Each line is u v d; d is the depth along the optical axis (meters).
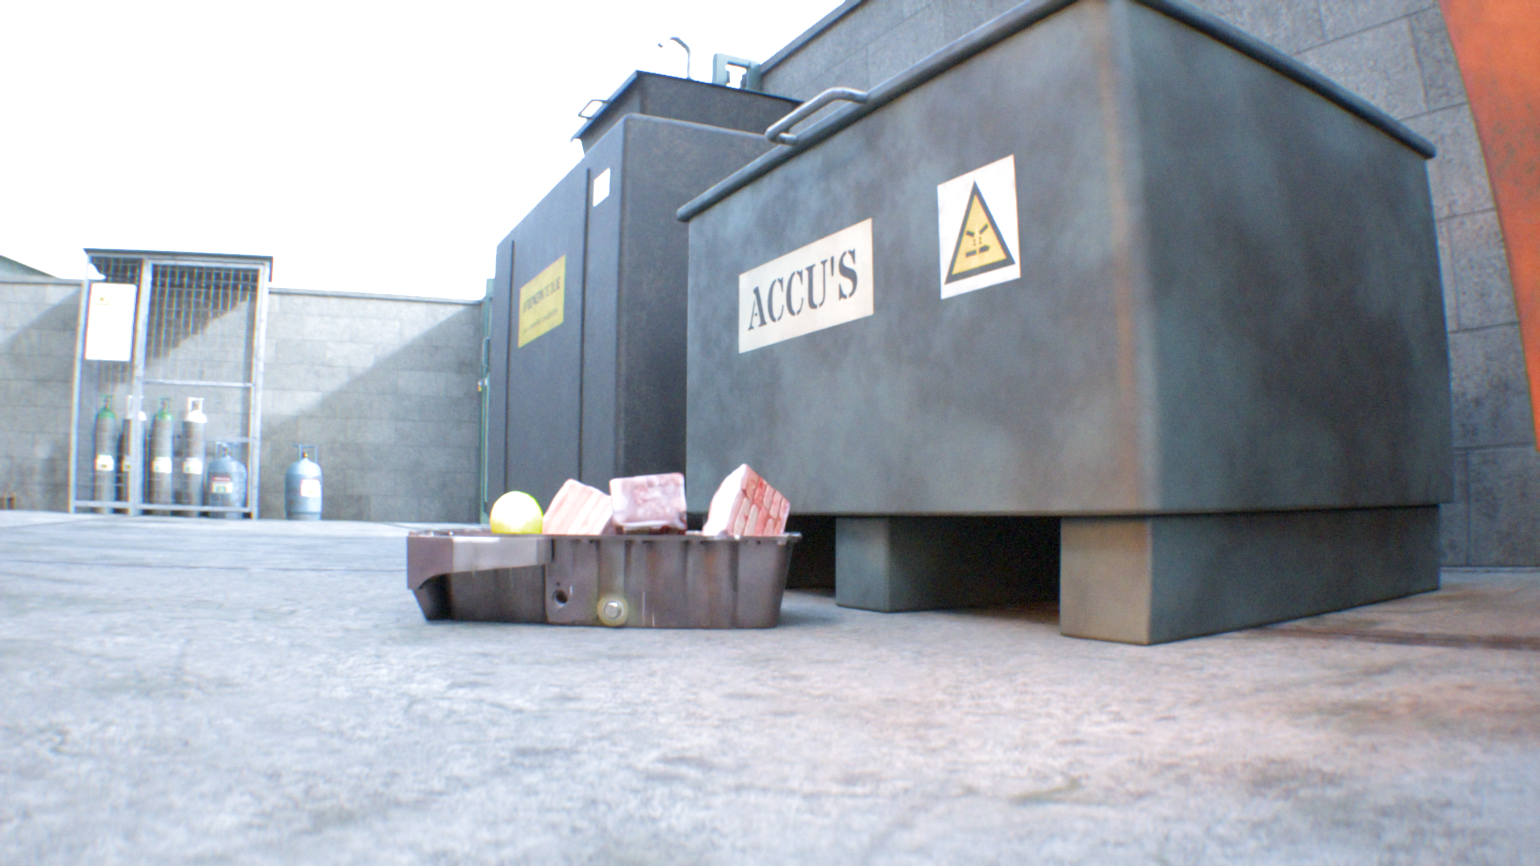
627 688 0.707
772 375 1.452
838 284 1.302
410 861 0.324
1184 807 0.383
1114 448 0.880
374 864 0.316
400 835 0.351
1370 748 0.437
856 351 1.261
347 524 6.425
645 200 2.136
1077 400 0.923
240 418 7.692
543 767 0.474
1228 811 0.370
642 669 0.797
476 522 8.590
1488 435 1.499
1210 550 0.920
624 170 2.124
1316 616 1.013
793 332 1.401
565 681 0.729
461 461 8.607
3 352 6.646
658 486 1.087
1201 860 0.317
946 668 0.798
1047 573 1.369
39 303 6.824
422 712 0.588
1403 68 1.626
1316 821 0.340
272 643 0.831
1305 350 0.993
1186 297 0.893
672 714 0.618
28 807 0.304
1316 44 1.814
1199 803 0.386
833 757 0.507
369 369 8.257
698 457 1.666
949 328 1.098
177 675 0.630
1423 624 0.866
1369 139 1.124
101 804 0.329
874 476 1.218
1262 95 0.997
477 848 0.345
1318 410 0.999
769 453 1.452
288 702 0.582
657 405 2.124
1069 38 0.927
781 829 0.385
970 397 1.064
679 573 1.077
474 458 8.664
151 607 1.023
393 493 8.302
